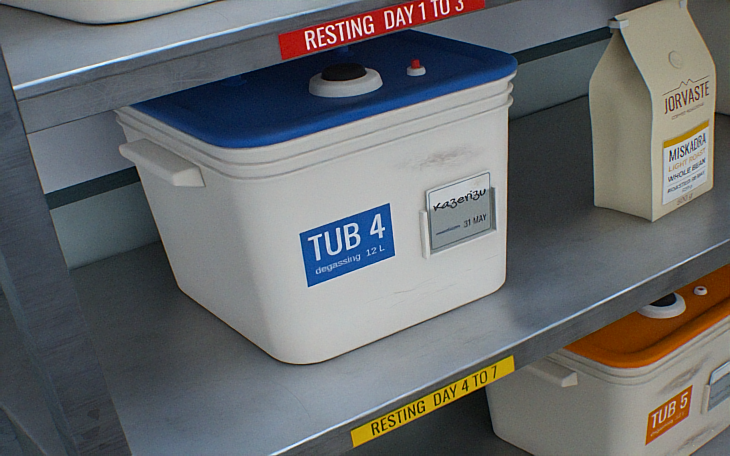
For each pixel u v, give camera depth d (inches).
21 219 25.23
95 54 25.89
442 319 39.48
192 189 36.59
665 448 52.27
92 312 42.53
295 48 28.07
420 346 37.90
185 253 40.48
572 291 40.41
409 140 35.25
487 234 38.78
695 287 52.76
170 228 40.58
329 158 33.78
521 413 55.05
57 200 45.38
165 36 26.78
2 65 23.60
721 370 52.39
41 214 25.49
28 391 37.41
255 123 33.51
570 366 49.91
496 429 57.73
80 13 28.81
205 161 34.39
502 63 36.29
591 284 40.75
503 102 36.99
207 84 38.00
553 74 59.61
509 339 37.73
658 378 48.70
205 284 40.23
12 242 25.30
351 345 37.78
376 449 58.25
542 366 50.58
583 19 59.45
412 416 35.85
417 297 38.56
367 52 39.76
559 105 59.77
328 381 36.39
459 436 58.61
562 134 55.58
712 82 44.65
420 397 35.76
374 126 34.21
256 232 34.25
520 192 49.31
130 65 25.52
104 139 45.66
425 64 37.62
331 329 36.93
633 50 42.02
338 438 34.26
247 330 38.74
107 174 46.34
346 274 36.23
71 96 25.02
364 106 33.44
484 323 38.92
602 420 50.18
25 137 24.56
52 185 45.02
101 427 28.68
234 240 35.53
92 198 46.32
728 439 55.55
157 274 45.14
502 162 38.16
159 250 47.31
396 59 38.54
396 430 59.72
